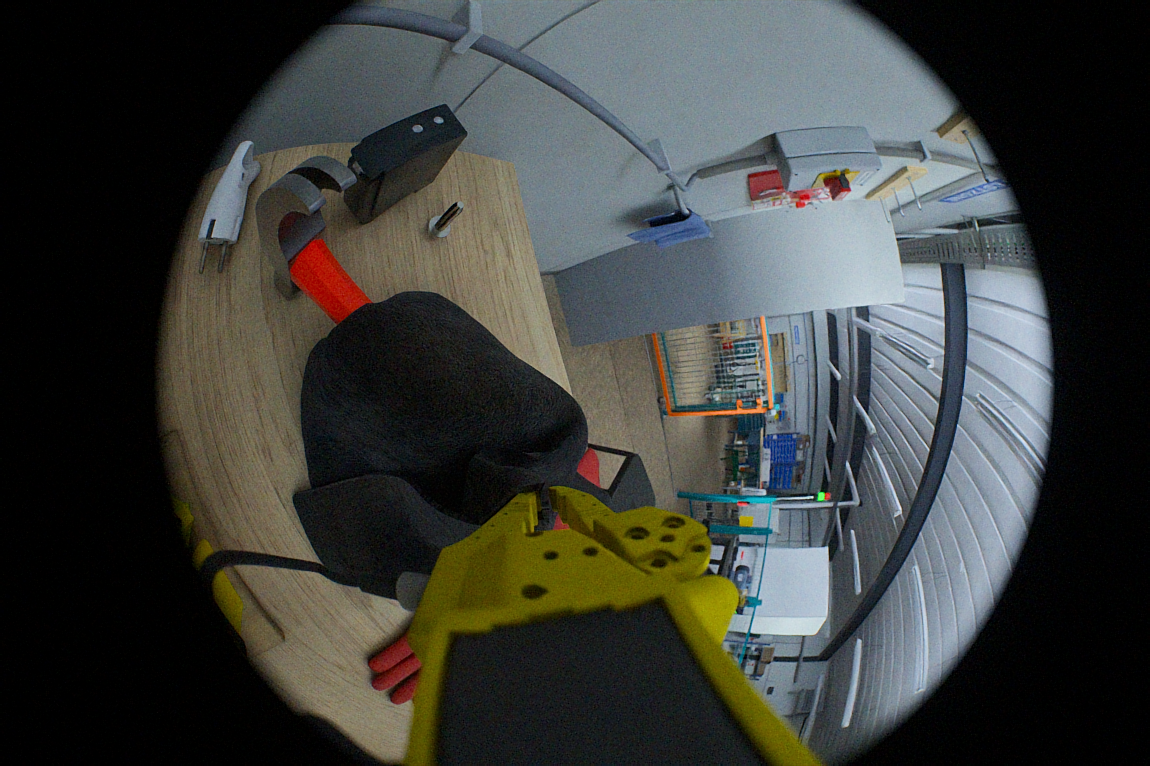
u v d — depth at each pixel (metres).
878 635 1.501
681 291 1.235
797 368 7.769
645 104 0.264
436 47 0.084
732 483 5.629
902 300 0.684
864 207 0.653
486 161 0.222
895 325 2.813
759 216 0.933
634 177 0.526
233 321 0.052
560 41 0.128
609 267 1.373
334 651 0.060
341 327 0.082
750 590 2.045
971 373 0.973
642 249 1.254
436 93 0.146
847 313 3.515
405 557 0.127
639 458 0.882
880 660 1.037
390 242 0.151
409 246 0.166
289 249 0.053
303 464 0.095
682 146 0.400
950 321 1.124
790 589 1.836
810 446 8.184
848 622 2.488
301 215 0.050
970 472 0.871
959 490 0.994
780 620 1.611
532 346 0.276
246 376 0.064
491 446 0.144
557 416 0.159
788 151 0.326
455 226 0.200
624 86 0.220
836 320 6.462
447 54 0.099
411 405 0.108
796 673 2.928
